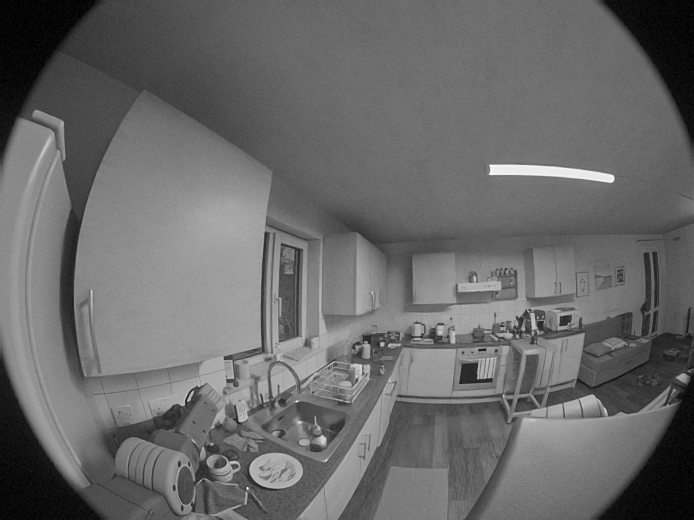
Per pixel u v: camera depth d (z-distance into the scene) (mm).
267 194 732
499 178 1076
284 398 983
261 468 433
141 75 257
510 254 2470
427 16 256
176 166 376
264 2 203
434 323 2775
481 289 2210
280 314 1305
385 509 629
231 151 550
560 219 1536
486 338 2150
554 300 2054
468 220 1968
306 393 1142
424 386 2175
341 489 605
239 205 604
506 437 1082
